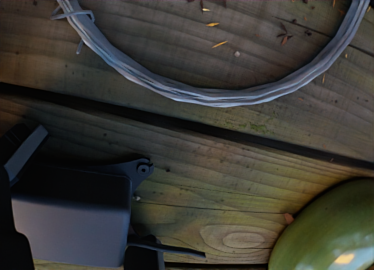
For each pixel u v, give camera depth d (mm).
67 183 101
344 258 128
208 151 129
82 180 106
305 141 138
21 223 89
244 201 146
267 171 141
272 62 117
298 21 111
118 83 109
